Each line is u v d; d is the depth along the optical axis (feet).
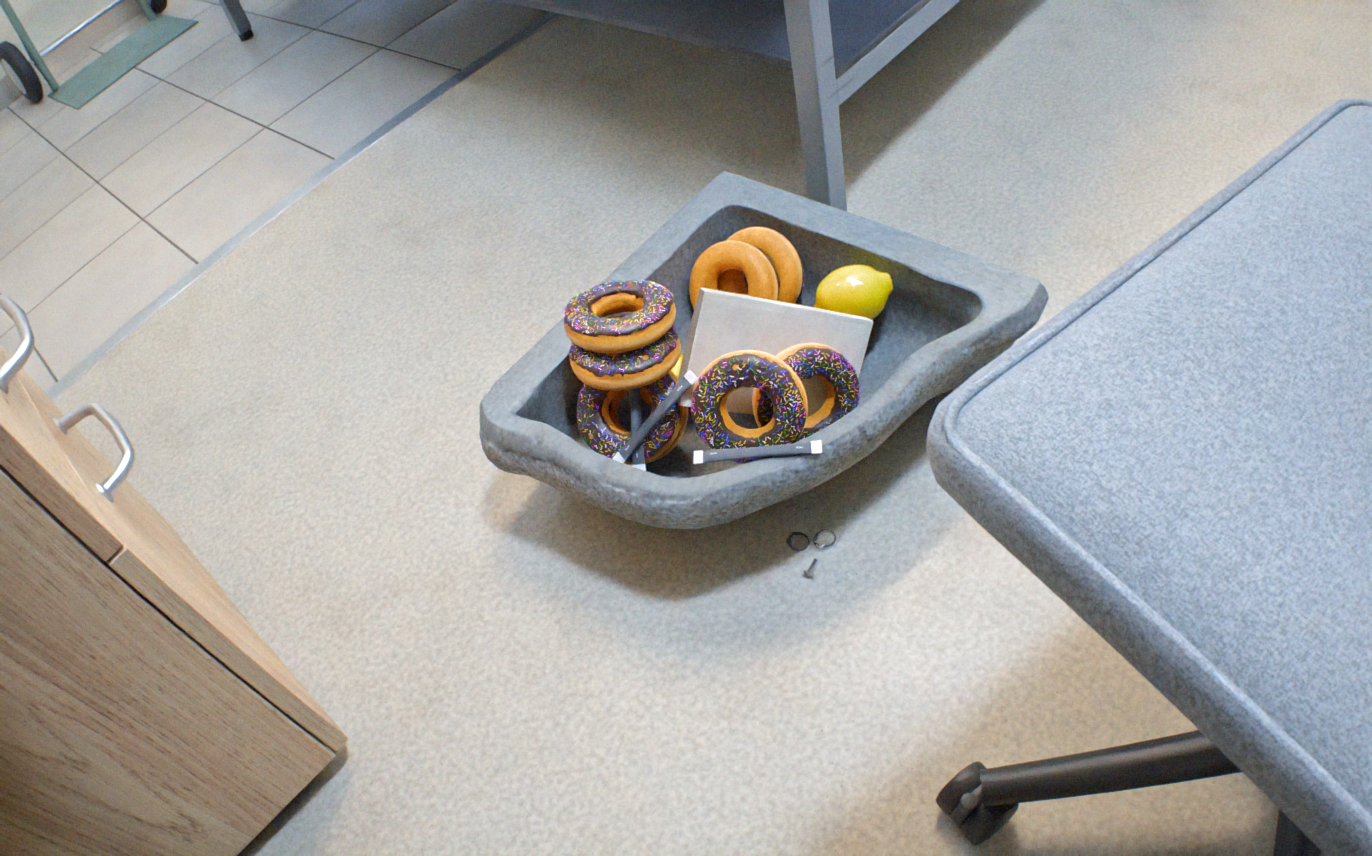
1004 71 4.484
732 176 3.487
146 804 2.206
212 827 2.429
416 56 5.838
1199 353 1.314
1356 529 1.083
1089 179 3.854
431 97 5.395
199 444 3.878
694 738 2.665
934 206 3.916
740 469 2.626
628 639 2.912
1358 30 4.300
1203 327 1.338
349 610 3.178
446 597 3.139
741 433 2.753
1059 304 3.435
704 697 2.741
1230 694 1.024
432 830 2.621
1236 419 1.234
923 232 3.825
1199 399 1.265
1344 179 1.482
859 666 2.707
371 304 4.233
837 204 3.775
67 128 6.652
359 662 3.036
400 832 2.632
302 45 6.421
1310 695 0.960
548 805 2.614
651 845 2.487
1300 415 1.216
